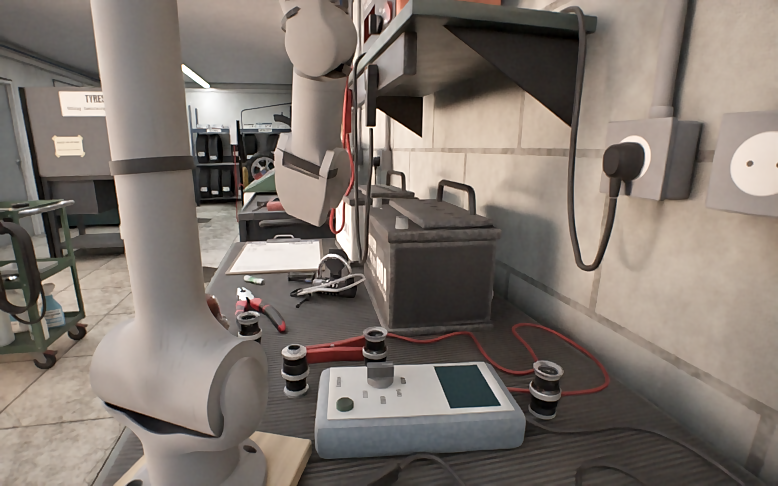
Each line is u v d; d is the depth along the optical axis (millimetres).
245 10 3768
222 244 4681
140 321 244
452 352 541
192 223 246
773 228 324
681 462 342
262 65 6314
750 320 345
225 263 958
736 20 342
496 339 578
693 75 384
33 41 4638
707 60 370
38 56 5280
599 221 522
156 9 205
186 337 245
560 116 535
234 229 5558
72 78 6145
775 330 326
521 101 685
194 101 7881
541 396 391
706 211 380
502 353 538
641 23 439
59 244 3813
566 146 578
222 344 251
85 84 6553
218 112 8030
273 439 353
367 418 347
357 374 414
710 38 365
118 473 330
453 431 346
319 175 501
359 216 912
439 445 349
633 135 410
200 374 235
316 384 466
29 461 1383
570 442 370
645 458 348
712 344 380
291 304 707
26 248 1714
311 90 444
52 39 4578
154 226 227
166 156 221
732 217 356
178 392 235
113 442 1489
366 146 2093
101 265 3813
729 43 349
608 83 492
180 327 245
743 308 351
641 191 405
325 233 1347
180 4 3572
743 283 350
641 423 394
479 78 831
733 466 336
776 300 324
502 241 776
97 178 3737
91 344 2251
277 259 978
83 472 1343
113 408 279
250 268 902
